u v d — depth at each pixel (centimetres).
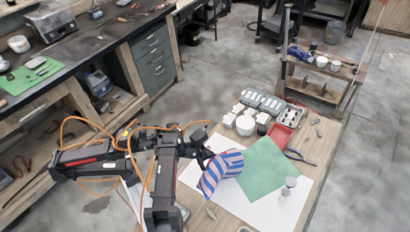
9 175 181.4
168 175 66.1
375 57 301.9
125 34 192.7
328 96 239.6
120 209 189.0
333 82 275.0
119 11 221.4
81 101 186.5
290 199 107.0
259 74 291.2
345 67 213.8
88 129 213.6
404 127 227.9
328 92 243.4
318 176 114.0
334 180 196.2
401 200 182.8
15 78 160.4
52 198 198.0
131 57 211.3
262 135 131.0
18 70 166.3
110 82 269.5
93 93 236.8
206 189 92.0
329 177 198.1
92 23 208.2
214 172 93.1
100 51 178.0
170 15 231.6
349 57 304.7
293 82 256.1
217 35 356.2
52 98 164.3
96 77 229.2
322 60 211.6
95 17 211.4
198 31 325.6
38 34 182.9
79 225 182.4
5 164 193.2
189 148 84.2
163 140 74.3
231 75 292.6
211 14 361.6
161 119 250.3
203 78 291.5
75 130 213.6
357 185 192.4
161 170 67.3
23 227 183.4
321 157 120.7
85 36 193.2
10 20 184.2
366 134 224.8
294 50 226.5
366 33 339.6
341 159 208.7
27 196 175.7
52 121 220.2
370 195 186.5
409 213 176.2
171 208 59.4
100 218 185.1
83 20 212.9
